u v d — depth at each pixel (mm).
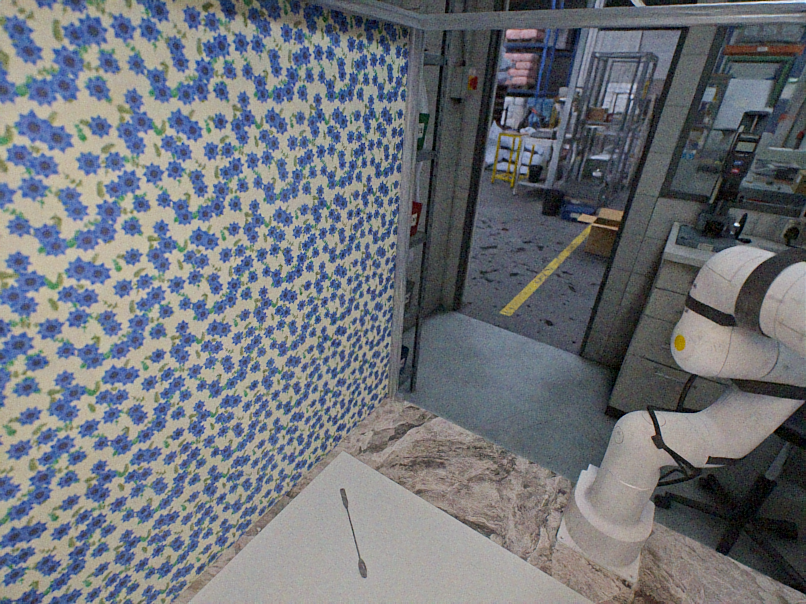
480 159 2527
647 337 1790
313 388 769
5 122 316
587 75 5545
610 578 689
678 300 1672
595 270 3812
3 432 376
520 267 3783
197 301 505
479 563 697
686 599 666
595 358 2492
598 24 550
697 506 1543
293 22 500
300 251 630
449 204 2650
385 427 966
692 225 1972
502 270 3697
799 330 367
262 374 641
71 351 404
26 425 390
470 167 2523
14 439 385
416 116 752
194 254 483
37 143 336
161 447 525
